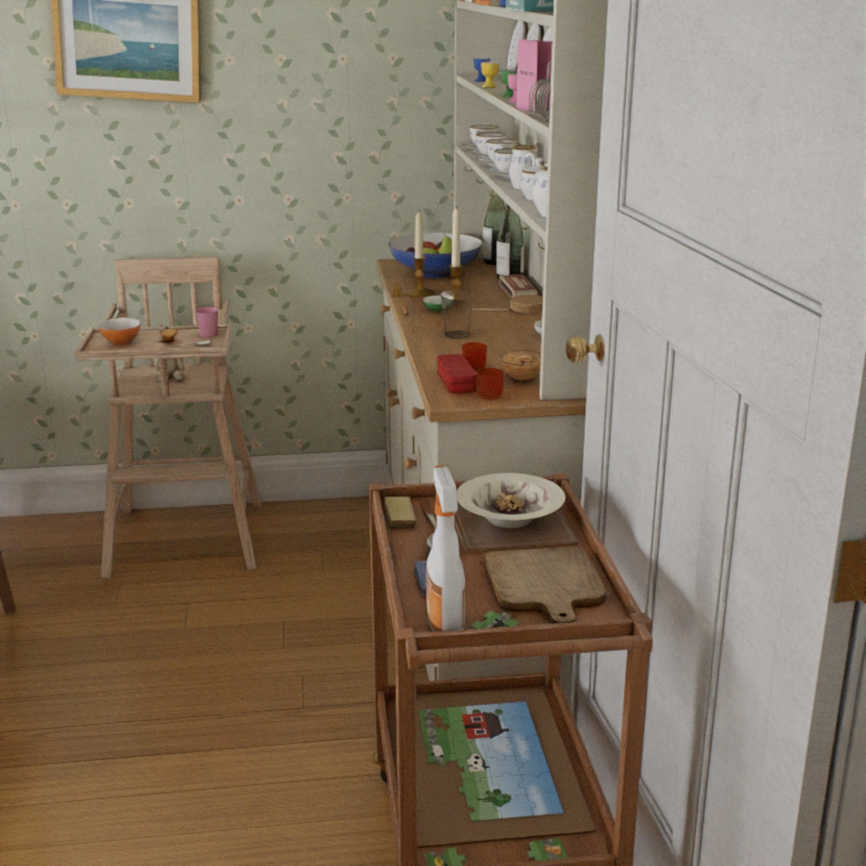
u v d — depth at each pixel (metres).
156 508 3.998
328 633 3.236
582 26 2.182
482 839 2.121
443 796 2.231
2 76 3.432
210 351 3.186
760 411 1.640
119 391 3.474
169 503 4.002
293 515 3.941
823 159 1.441
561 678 2.732
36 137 3.508
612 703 2.403
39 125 3.496
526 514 2.169
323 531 3.826
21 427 3.851
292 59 3.511
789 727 1.628
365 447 4.031
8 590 3.327
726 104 1.683
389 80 3.569
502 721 2.447
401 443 3.371
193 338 3.314
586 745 2.565
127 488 3.907
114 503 3.488
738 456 1.722
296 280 3.773
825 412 1.462
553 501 2.221
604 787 2.465
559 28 2.179
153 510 3.984
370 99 3.583
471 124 3.523
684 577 1.976
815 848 1.660
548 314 2.394
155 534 3.813
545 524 2.234
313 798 2.593
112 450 3.451
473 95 3.491
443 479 1.803
